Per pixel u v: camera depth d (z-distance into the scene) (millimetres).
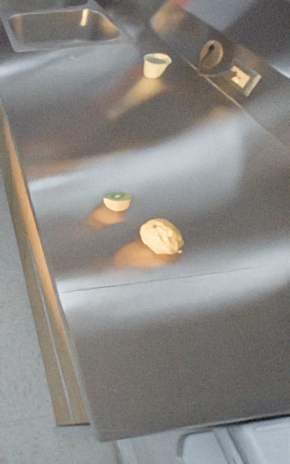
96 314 550
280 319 535
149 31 1330
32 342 1325
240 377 480
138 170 783
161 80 1064
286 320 533
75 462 1065
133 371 490
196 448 504
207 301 559
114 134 880
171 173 772
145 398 466
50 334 899
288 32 965
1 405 1180
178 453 514
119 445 1039
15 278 1521
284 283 577
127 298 568
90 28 1565
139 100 988
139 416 452
